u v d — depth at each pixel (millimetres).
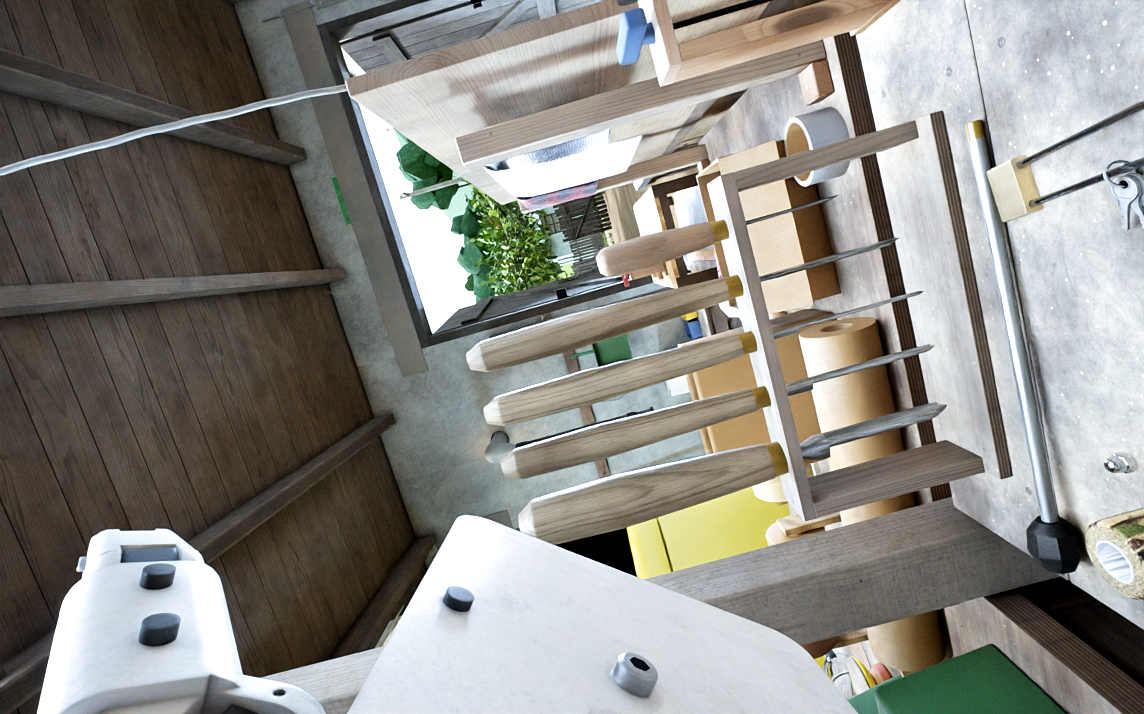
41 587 1606
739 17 755
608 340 3573
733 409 559
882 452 763
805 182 761
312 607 2670
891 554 619
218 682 64
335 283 3596
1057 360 438
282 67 3423
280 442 2767
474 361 555
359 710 55
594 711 70
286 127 3470
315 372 3216
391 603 3071
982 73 432
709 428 927
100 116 2231
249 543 2401
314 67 3416
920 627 798
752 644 112
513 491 3773
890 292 723
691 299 545
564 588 103
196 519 2175
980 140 443
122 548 96
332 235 3556
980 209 475
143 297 2080
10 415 1648
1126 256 358
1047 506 463
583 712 69
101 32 2355
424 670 65
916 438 757
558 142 756
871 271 753
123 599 73
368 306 3614
